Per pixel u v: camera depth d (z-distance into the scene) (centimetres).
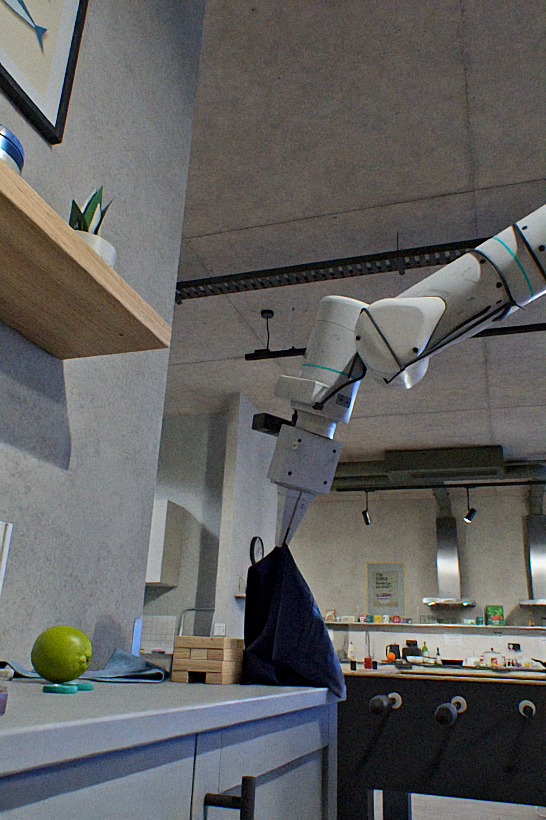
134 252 149.5
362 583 895.0
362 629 874.0
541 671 742.1
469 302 89.3
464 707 152.0
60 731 37.7
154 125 163.9
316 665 96.5
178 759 53.1
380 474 719.4
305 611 99.5
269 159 297.1
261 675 93.6
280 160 297.4
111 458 134.1
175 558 568.2
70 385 122.7
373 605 879.1
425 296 90.7
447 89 256.9
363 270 352.6
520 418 597.3
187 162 181.5
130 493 140.1
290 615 98.8
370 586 888.7
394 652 825.3
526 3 222.2
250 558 555.9
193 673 92.6
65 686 60.9
